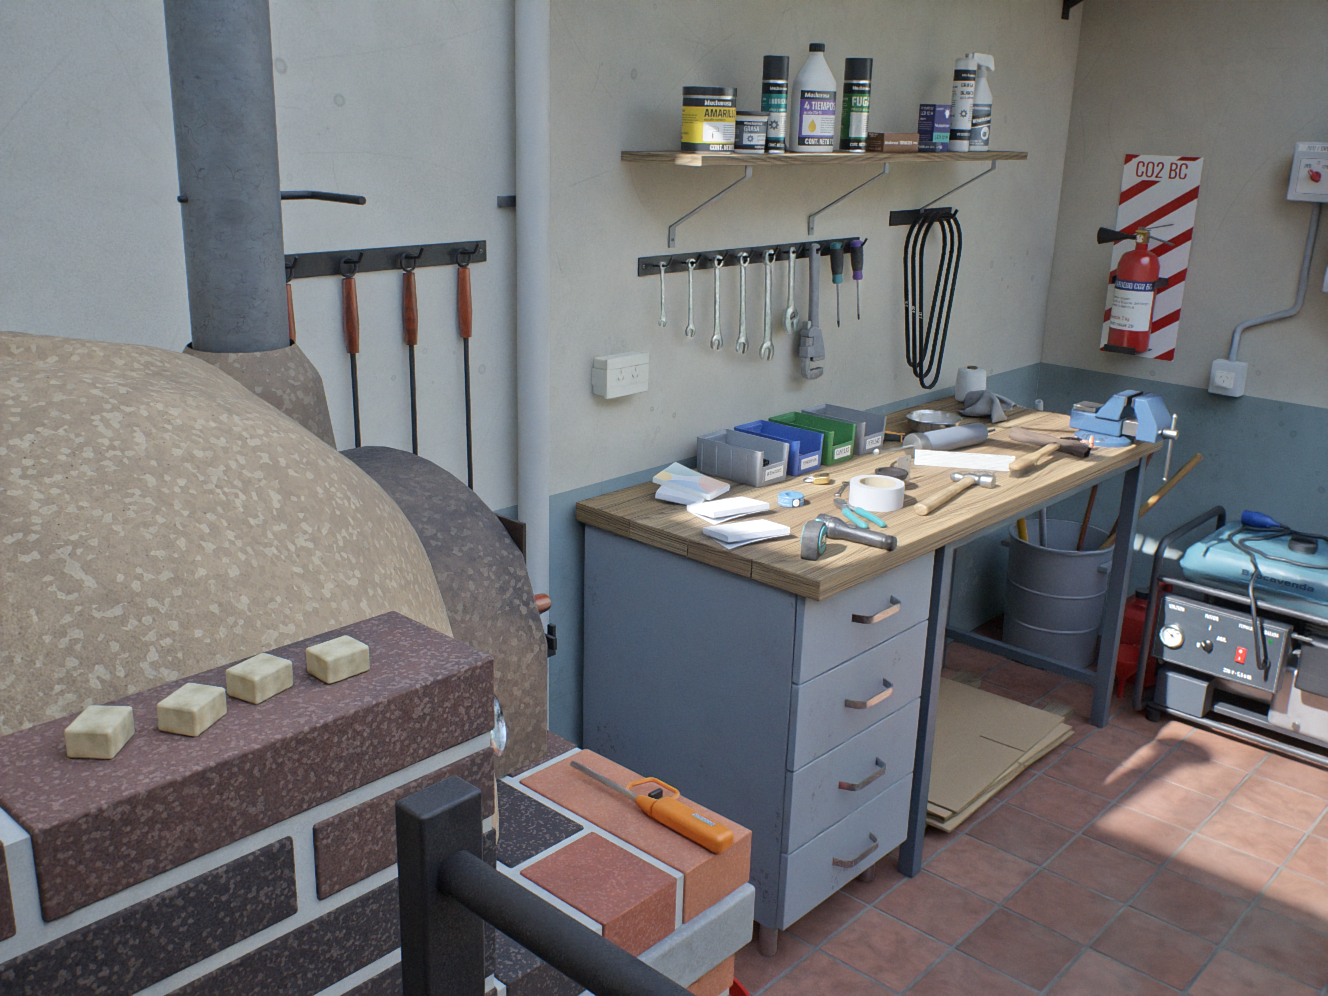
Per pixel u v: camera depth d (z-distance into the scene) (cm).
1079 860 297.2
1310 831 312.6
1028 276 402.2
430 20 215.3
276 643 104.0
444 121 222.1
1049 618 393.8
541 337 240.5
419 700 79.6
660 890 128.0
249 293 133.9
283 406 135.8
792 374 317.6
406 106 215.6
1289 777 337.9
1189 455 394.8
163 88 184.0
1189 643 350.6
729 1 269.9
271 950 75.4
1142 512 379.9
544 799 144.5
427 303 228.1
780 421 304.3
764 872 250.8
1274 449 377.1
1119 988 253.7
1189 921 275.6
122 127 180.9
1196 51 369.4
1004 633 410.8
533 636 147.8
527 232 234.0
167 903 69.1
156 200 186.9
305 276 207.8
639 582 258.5
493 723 85.1
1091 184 398.6
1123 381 404.4
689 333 284.3
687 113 249.6
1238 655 341.5
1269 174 362.7
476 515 149.4
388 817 79.9
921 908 277.4
